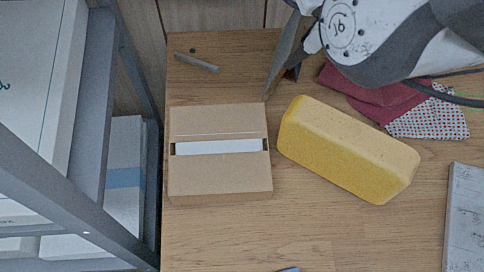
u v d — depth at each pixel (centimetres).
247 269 58.2
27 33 60.8
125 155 96.5
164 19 76.6
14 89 56.4
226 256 59.0
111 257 92.8
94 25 68.5
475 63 33.5
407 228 60.9
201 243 59.8
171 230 60.6
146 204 98.4
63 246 87.1
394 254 59.2
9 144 33.2
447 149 66.7
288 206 62.3
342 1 29.0
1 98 55.7
